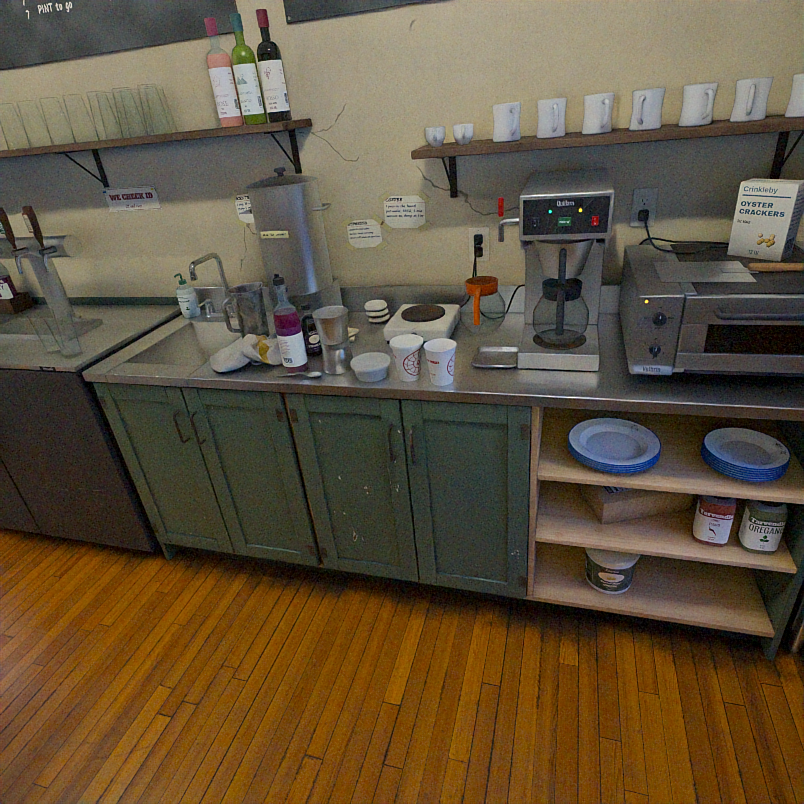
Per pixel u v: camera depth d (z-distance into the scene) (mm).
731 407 1278
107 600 2119
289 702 1681
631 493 1685
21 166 2251
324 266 1874
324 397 1606
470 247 1897
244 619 1976
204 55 1834
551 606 1882
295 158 1911
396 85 1717
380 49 1680
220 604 2048
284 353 1624
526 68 1600
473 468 1591
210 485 1942
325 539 1913
